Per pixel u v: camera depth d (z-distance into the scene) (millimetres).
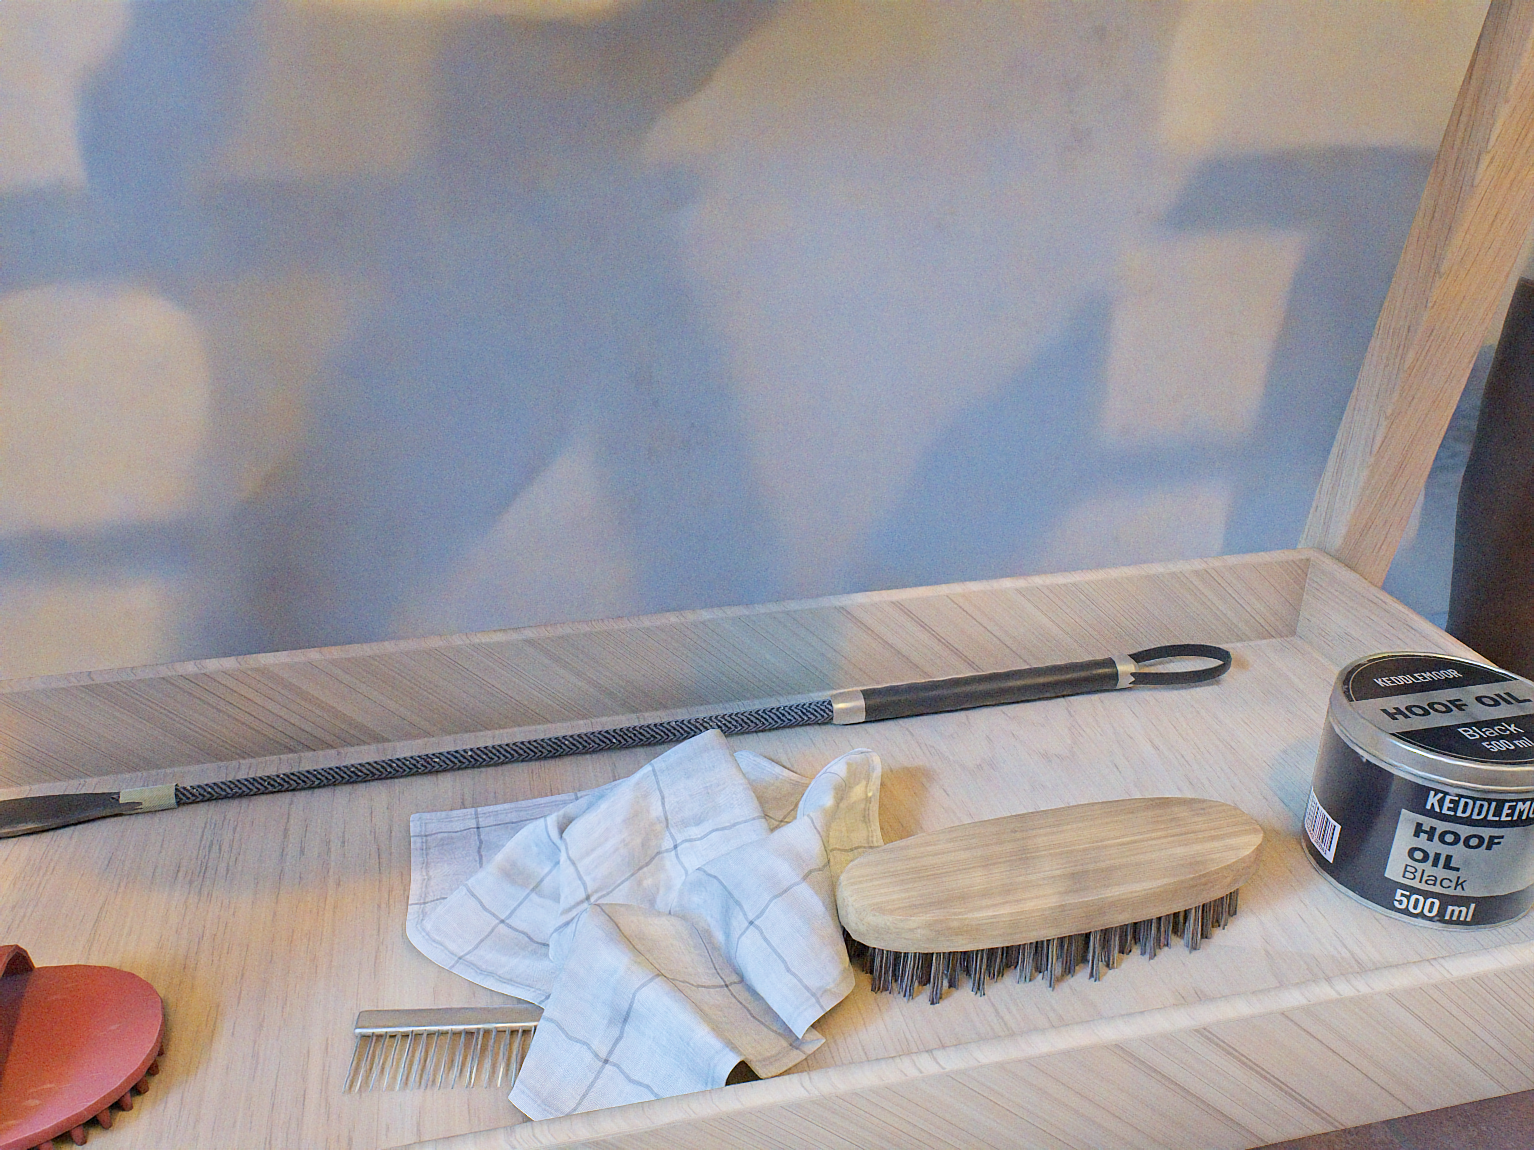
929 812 633
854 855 593
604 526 945
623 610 978
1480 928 555
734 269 886
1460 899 548
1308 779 660
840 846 593
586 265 862
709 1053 451
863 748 625
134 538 869
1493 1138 790
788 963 494
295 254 817
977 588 732
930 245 911
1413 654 606
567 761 672
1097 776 662
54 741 642
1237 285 981
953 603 730
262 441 862
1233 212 954
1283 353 1016
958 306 936
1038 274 939
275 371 845
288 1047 494
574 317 875
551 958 527
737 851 526
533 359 880
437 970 532
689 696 716
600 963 477
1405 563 1136
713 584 986
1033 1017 510
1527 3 598
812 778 659
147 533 870
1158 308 974
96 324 807
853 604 716
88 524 859
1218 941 550
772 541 982
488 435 896
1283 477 1066
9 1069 462
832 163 871
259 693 656
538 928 553
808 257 895
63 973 506
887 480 982
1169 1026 431
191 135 775
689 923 532
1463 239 657
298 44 768
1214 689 742
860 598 718
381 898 573
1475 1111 808
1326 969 535
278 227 808
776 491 965
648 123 833
